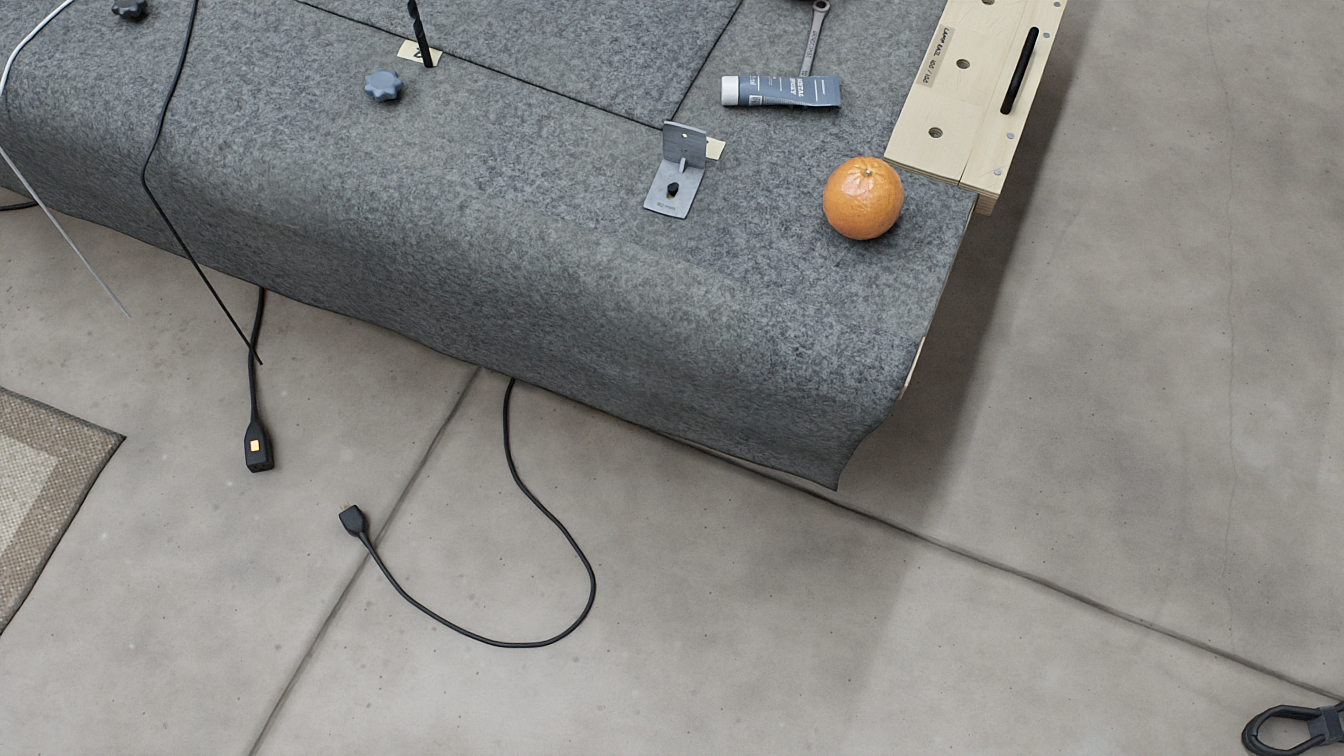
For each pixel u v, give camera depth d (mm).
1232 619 1759
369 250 1192
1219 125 2201
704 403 1192
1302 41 2308
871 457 1883
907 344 1064
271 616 1762
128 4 1231
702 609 1767
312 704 1701
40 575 1789
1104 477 1867
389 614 1763
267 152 1168
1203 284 2036
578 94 1194
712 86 1206
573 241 1114
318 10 1255
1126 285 2034
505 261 1130
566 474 1869
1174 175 2145
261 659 1732
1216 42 2301
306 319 2001
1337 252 2069
